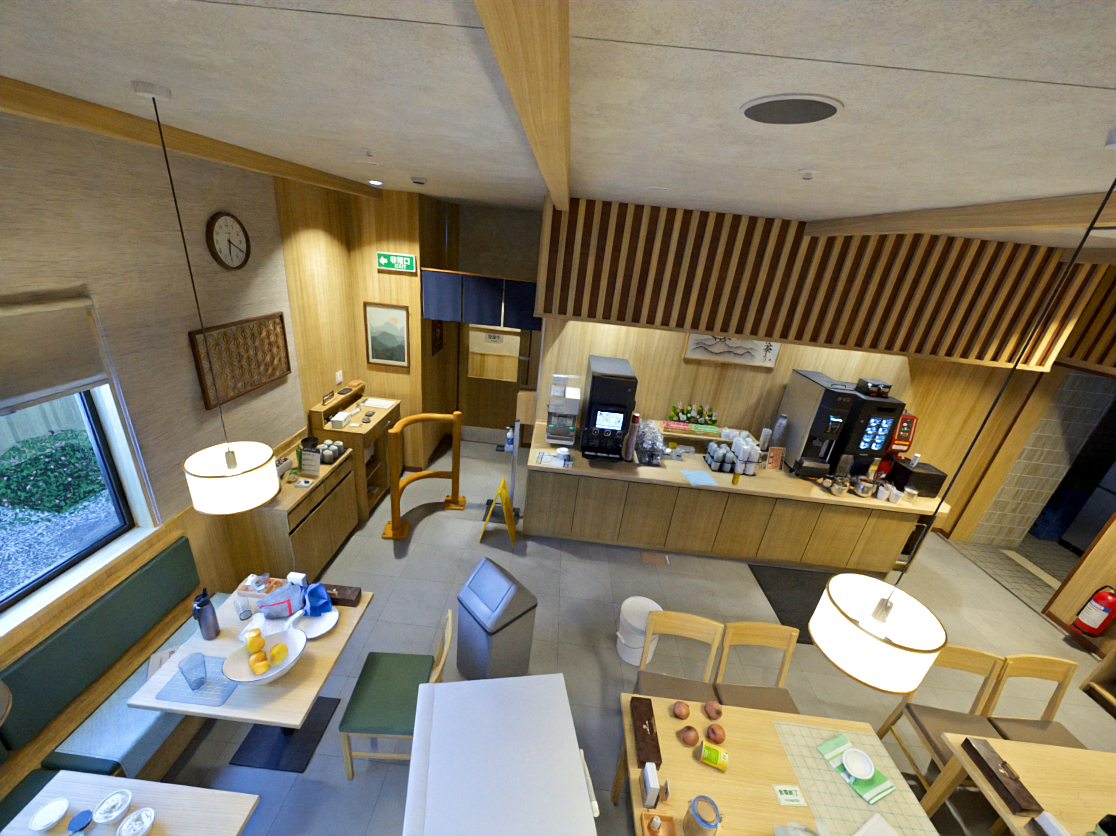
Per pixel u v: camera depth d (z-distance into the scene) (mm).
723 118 1024
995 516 4764
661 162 1583
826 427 3841
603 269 3194
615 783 2208
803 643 3356
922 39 603
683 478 3898
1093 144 940
